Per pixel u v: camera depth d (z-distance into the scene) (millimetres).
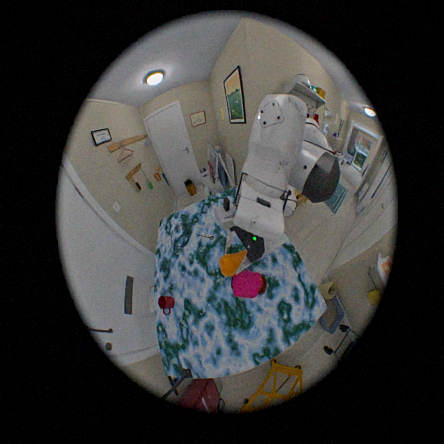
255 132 105
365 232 374
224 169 1139
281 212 109
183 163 2136
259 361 199
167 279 568
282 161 100
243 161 1321
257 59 305
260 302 420
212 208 951
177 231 844
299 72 346
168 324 361
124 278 425
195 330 352
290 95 60
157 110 1123
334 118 790
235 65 455
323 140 140
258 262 573
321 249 1027
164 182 1915
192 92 1187
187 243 749
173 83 822
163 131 1469
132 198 809
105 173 408
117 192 571
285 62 295
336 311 399
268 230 96
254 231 101
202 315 413
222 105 1154
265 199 118
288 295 399
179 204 2312
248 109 710
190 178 2468
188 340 307
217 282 537
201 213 934
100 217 338
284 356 378
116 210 530
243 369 181
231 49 324
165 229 885
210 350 272
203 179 2120
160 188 1656
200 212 946
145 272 705
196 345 290
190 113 1472
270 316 356
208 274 576
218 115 1491
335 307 438
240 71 470
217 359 234
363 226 470
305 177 126
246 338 304
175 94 1084
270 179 112
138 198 929
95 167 283
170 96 1068
